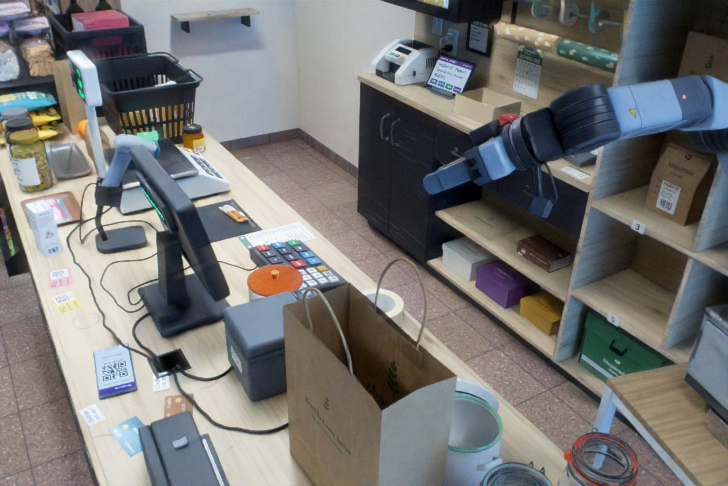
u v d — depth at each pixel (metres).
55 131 2.365
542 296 2.937
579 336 2.667
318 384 0.935
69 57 1.783
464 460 1.024
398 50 3.321
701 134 0.979
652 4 1.993
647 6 1.985
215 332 1.424
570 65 2.636
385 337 0.966
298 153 4.798
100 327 1.429
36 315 3.021
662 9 2.029
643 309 2.383
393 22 3.634
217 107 4.616
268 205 1.961
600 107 0.785
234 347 1.249
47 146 2.280
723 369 1.242
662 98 0.850
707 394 1.301
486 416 1.120
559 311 2.839
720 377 1.252
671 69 2.192
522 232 3.038
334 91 4.415
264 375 1.213
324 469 1.013
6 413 2.480
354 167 4.418
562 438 2.440
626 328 2.294
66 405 2.526
